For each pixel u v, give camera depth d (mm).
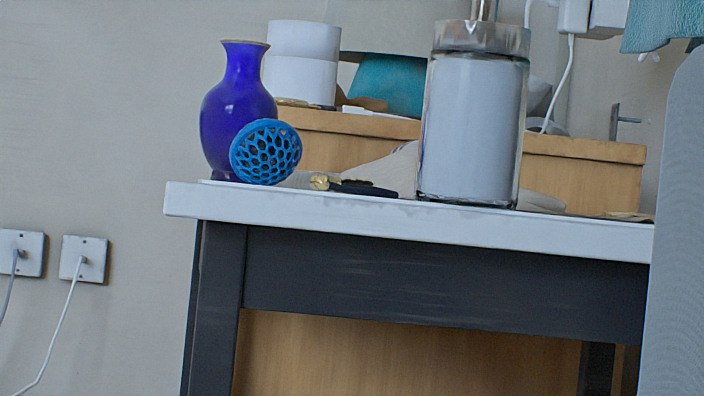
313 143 1798
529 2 2045
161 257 2747
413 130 1798
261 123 1356
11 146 2722
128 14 2738
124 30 2738
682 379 1016
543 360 1825
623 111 2443
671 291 1056
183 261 2751
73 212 2733
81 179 2733
